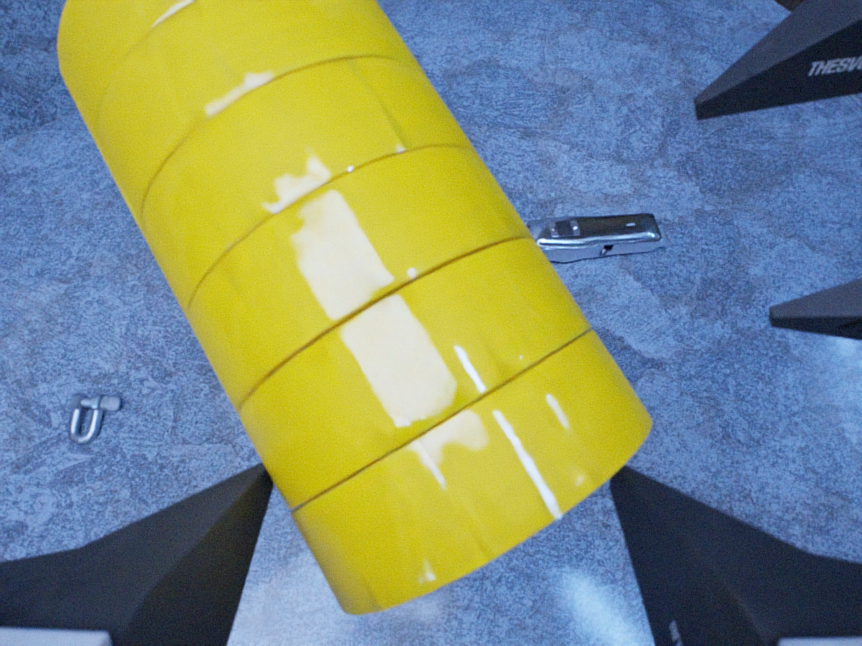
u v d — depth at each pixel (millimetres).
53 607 69
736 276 532
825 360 495
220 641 95
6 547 409
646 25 693
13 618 67
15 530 414
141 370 474
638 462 451
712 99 140
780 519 433
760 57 133
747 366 491
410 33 673
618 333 502
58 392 463
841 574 75
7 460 437
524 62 656
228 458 443
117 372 472
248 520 110
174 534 89
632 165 590
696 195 574
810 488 445
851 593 71
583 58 662
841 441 463
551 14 697
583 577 412
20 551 408
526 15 694
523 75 646
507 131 606
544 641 392
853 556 422
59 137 586
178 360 479
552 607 402
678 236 551
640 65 660
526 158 590
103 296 504
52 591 72
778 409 474
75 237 531
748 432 464
